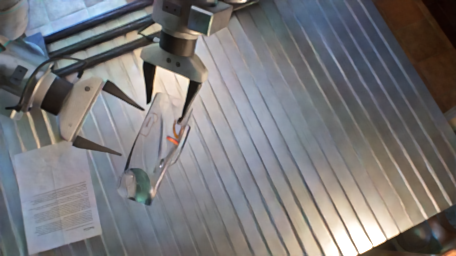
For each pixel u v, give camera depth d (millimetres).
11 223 1010
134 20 1162
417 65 2011
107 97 1113
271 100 1119
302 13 1202
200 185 1046
